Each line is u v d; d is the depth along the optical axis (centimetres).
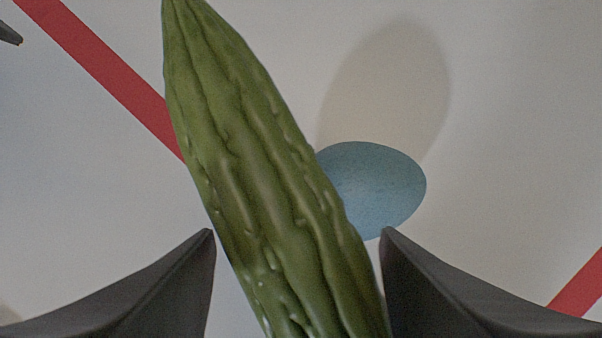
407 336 11.8
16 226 33.3
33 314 33.3
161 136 33.0
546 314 7.7
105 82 33.1
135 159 33.1
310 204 13.3
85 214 33.2
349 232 13.9
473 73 32.6
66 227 33.2
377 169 27.4
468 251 32.7
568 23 32.5
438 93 32.7
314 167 14.0
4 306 33.3
